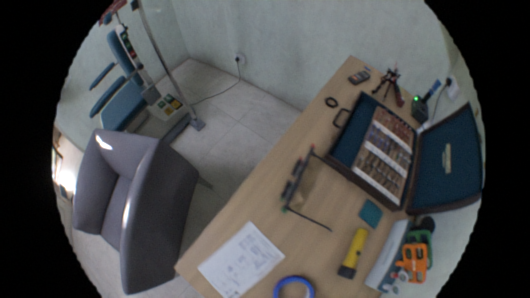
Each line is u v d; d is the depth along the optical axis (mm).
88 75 768
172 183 647
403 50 515
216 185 1198
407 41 458
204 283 317
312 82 1138
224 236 374
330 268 335
